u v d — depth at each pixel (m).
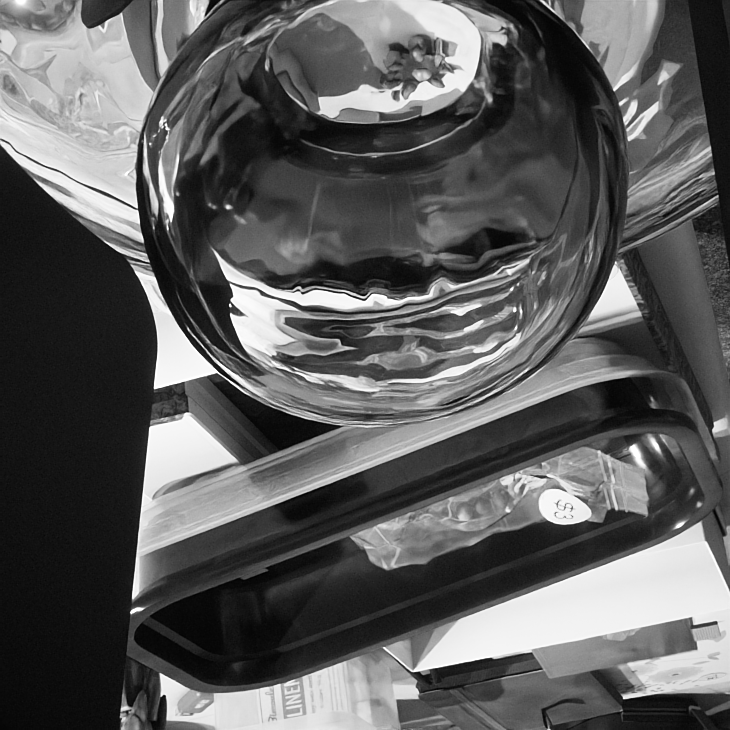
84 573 0.114
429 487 0.722
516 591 0.843
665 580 1.044
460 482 0.720
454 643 1.064
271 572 0.859
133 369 0.127
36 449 0.114
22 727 0.103
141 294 0.131
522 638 1.054
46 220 0.123
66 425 0.118
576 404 0.733
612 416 0.714
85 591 0.113
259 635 0.861
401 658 1.043
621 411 0.727
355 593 0.857
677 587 1.041
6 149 0.121
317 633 0.858
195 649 0.831
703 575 1.039
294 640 0.859
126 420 0.124
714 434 0.943
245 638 0.859
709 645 1.279
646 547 0.838
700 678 1.357
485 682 1.237
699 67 0.088
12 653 0.105
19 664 0.105
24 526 0.110
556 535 0.841
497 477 0.721
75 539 0.114
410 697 1.331
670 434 0.732
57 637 0.109
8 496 0.110
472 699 1.270
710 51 0.088
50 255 0.122
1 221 0.119
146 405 0.127
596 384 0.739
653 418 0.718
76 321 0.123
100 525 0.117
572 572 0.841
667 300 0.797
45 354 0.118
